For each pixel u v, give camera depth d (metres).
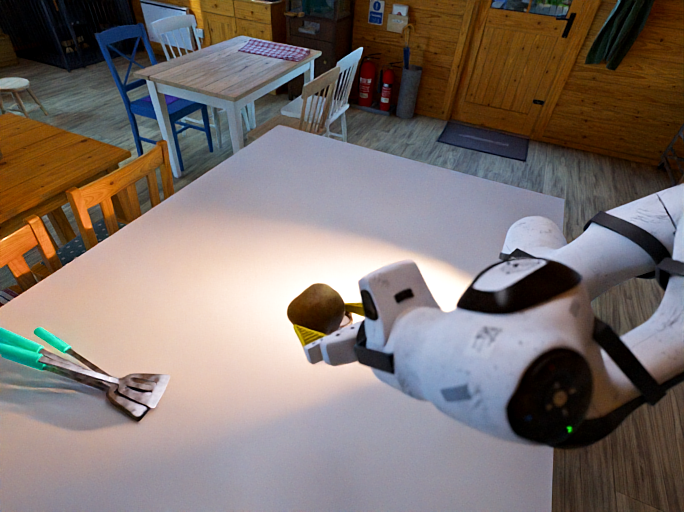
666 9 3.077
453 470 0.763
